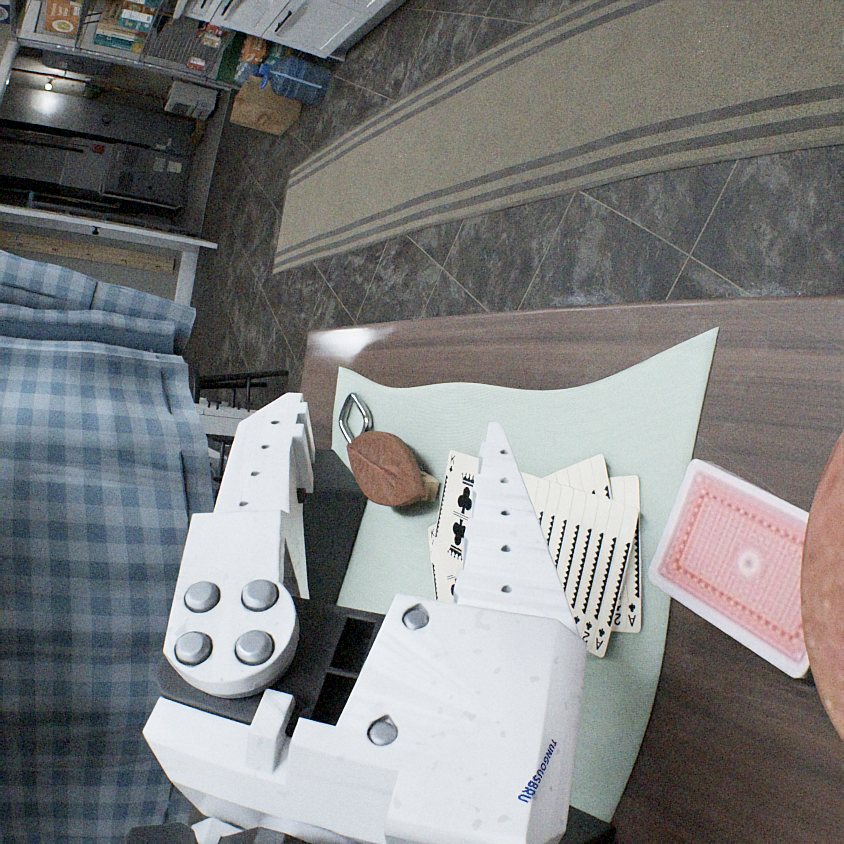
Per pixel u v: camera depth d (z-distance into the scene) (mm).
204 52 4721
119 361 415
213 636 94
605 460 225
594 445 230
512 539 122
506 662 93
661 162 1279
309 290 2904
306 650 100
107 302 423
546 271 1585
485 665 93
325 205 2854
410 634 98
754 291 1082
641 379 214
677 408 200
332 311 2659
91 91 5419
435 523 311
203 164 5679
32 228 4414
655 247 1293
